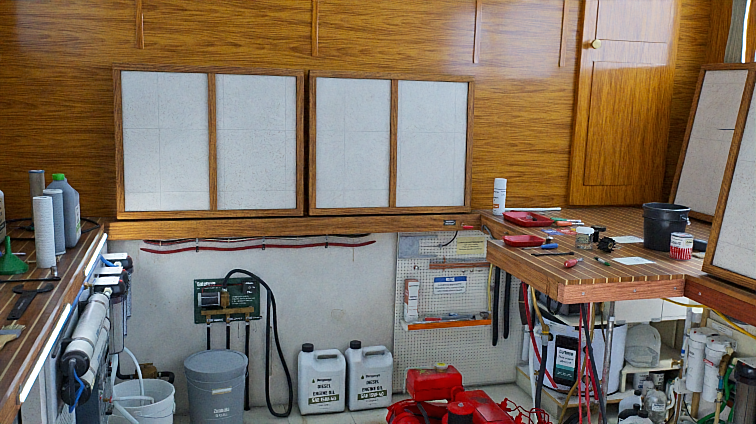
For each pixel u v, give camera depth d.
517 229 3.418
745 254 2.473
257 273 3.677
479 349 4.104
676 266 2.762
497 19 3.787
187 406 3.703
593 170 4.069
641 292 2.608
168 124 3.327
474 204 3.947
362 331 3.899
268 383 3.685
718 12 4.075
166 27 3.340
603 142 4.054
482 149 3.900
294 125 3.492
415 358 4.000
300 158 3.509
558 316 3.770
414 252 3.866
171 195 3.372
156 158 3.332
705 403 3.406
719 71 3.819
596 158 4.060
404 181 3.687
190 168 3.381
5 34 3.161
